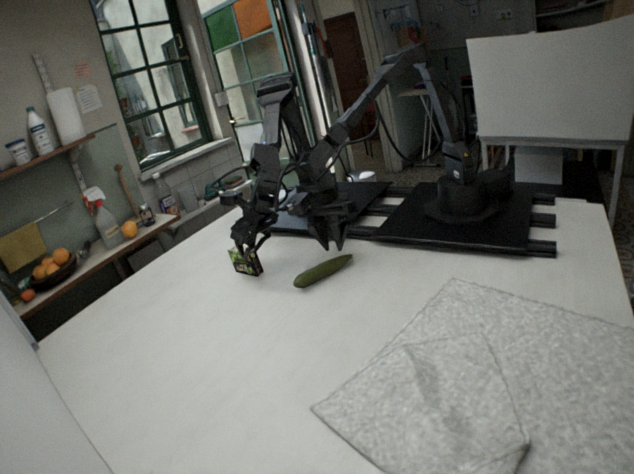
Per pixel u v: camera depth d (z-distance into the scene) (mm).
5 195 1072
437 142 4446
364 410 471
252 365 619
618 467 297
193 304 852
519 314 557
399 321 637
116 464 445
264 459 435
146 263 1622
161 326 792
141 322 825
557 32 1409
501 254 738
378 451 399
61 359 732
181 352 690
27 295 984
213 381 598
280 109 854
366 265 837
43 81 1114
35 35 1073
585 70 1416
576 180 2230
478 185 824
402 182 3605
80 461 304
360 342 613
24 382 350
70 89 1110
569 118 1586
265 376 588
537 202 891
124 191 1525
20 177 1112
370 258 861
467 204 838
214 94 1862
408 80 3971
